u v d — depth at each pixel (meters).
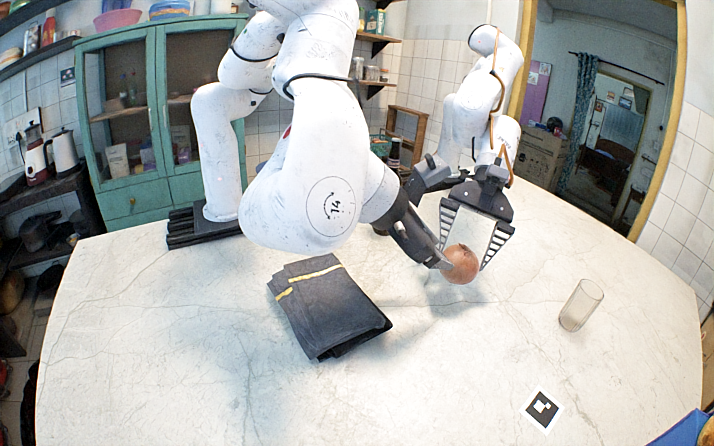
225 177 0.566
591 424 0.236
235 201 0.612
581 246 0.717
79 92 0.659
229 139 0.537
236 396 0.294
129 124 1.150
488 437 0.262
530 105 3.651
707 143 0.413
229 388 0.302
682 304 0.426
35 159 0.626
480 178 0.471
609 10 1.766
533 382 0.332
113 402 0.214
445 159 0.988
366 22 1.673
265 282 0.499
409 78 1.951
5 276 0.618
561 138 2.949
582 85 2.707
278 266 0.543
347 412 0.300
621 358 0.334
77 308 0.320
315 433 0.269
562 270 0.601
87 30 0.711
